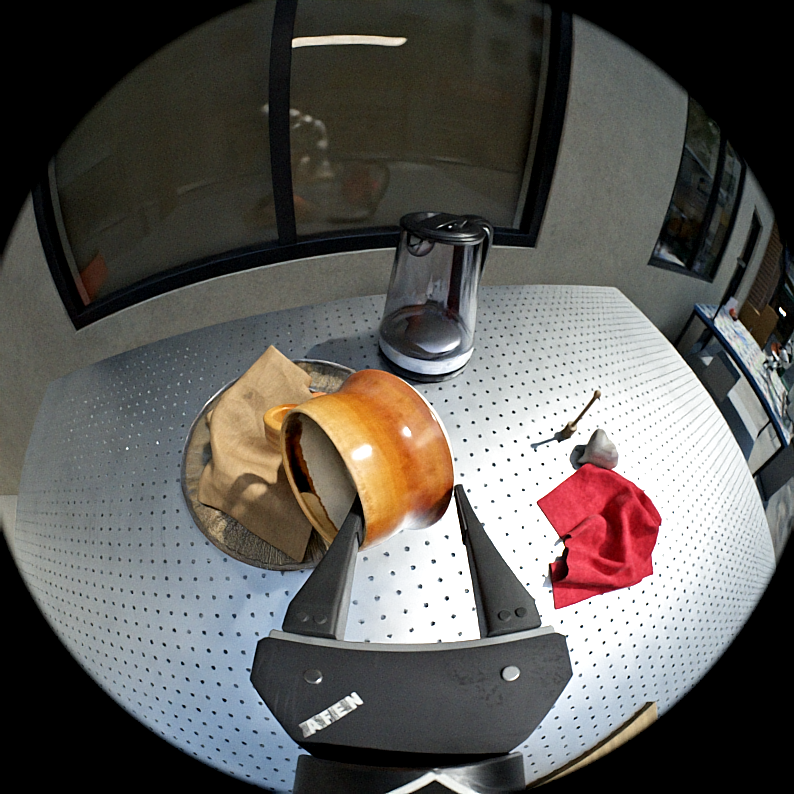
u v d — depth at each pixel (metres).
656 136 0.497
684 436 0.457
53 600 0.137
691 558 0.285
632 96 0.377
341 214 0.790
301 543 0.297
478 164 0.751
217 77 0.327
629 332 0.680
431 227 0.356
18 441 0.570
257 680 0.056
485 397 0.497
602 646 0.230
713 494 0.359
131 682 0.126
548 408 0.489
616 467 0.415
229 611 0.260
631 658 0.201
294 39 0.309
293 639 0.079
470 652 0.069
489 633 0.078
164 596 0.248
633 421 0.479
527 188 0.799
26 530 0.187
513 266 0.904
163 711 0.117
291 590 0.293
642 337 0.675
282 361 0.355
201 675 0.188
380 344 0.524
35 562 0.159
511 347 0.583
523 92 0.540
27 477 0.261
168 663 0.182
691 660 0.141
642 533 0.298
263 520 0.306
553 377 0.543
